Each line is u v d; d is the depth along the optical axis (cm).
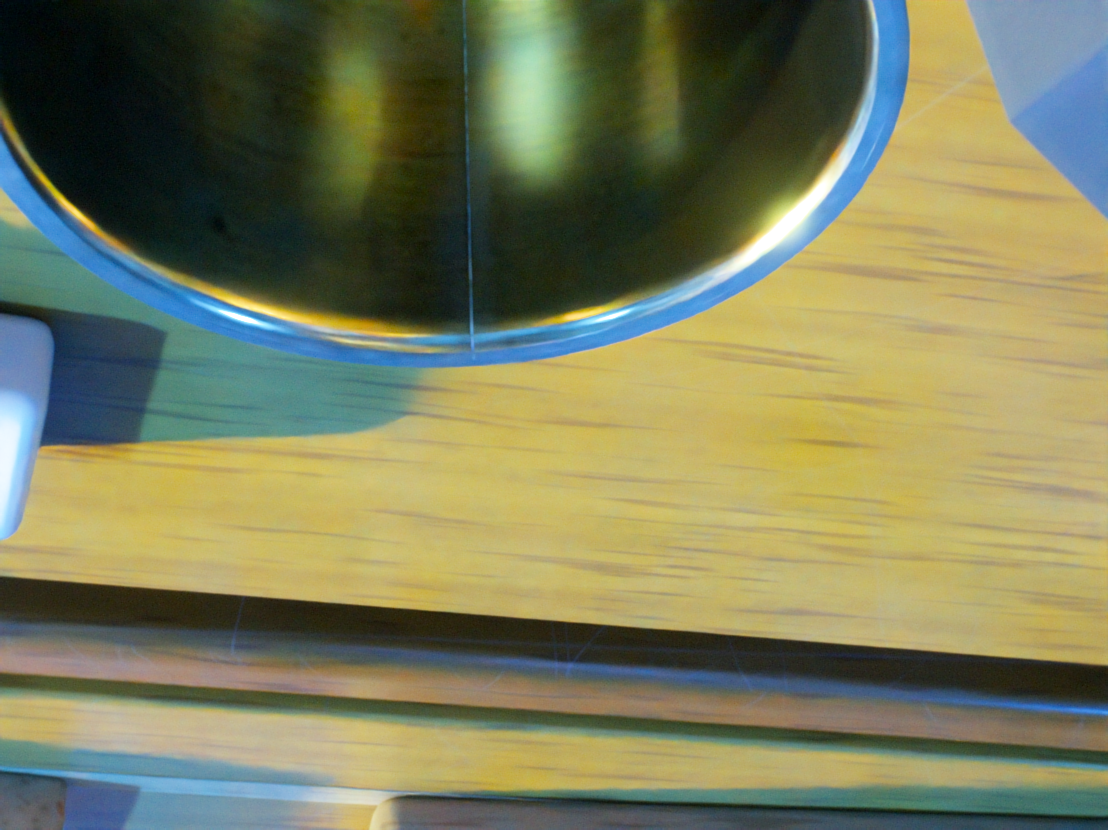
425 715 28.7
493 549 24.8
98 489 23.4
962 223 20.1
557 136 13.4
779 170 12.1
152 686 28.0
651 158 12.9
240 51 13.3
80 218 11.7
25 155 11.3
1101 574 25.9
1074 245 20.5
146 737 28.6
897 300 21.1
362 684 27.6
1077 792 31.4
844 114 11.4
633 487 23.8
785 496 24.1
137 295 12.2
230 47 13.2
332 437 22.8
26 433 20.3
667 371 22.0
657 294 12.5
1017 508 24.5
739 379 22.1
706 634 28.6
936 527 24.8
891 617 26.6
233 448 22.9
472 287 12.9
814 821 31.2
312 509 23.9
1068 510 24.6
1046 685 29.5
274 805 30.7
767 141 12.2
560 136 13.4
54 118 11.6
